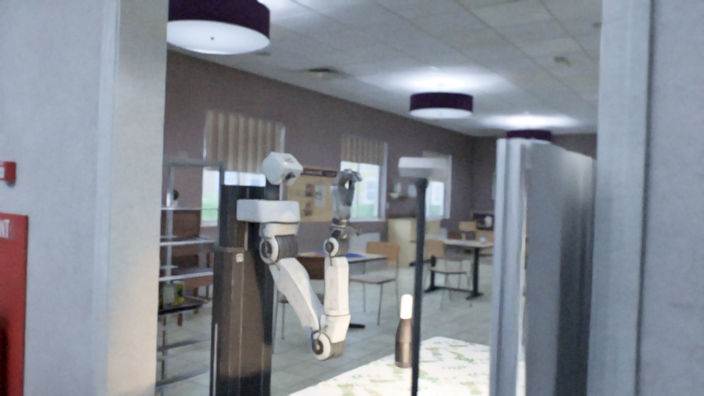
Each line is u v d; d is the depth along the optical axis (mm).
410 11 4824
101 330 1958
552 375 1019
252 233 2155
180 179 6669
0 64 2474
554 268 1013
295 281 1956
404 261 10533
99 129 1970
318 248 8988
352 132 9678
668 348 972
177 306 2718
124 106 1972
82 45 2081
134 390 2046
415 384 1056
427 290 7775
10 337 2347
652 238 990
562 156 1039
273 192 2071
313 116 8757
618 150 1009
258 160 7810
